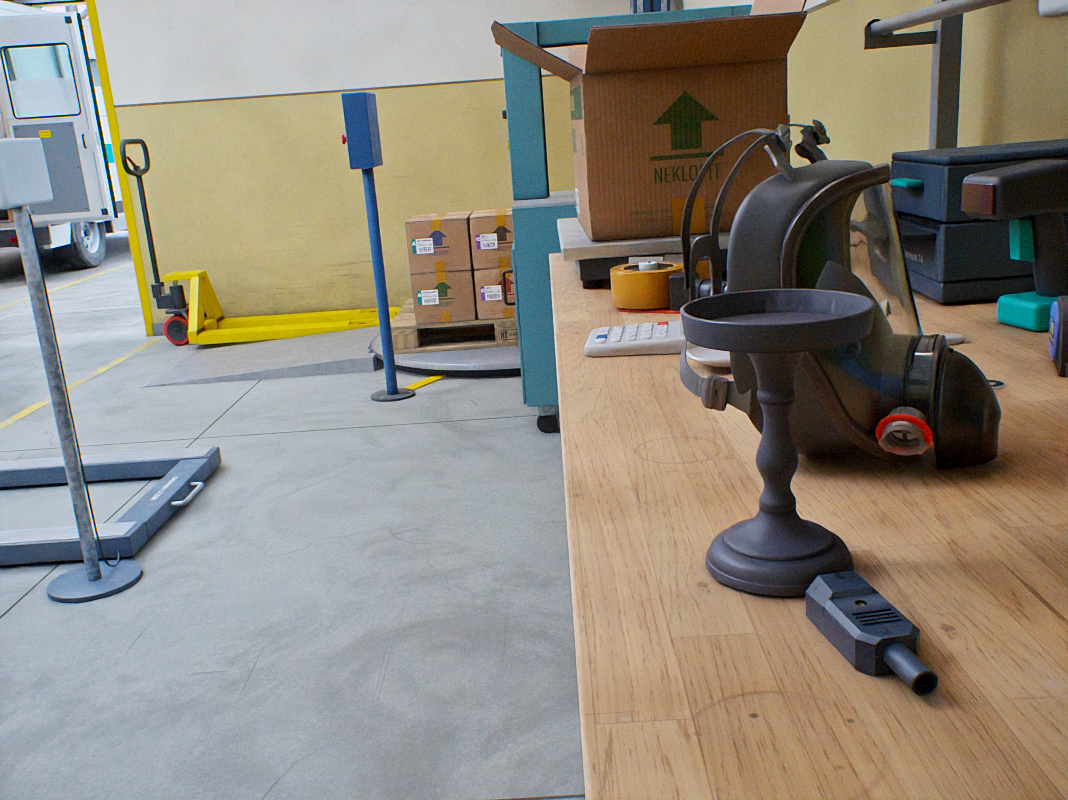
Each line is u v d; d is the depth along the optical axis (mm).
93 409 4718
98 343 6351
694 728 434
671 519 657
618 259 1551
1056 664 463
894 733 421
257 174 6199
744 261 677
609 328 1192
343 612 2522
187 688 2226
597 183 1519
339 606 2556
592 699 461
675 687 465
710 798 389
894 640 459
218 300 6403
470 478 3414
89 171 9390
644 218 1533
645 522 655
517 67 3673
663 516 663
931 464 721
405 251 6317
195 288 5976
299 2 5942
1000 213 1039
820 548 553
